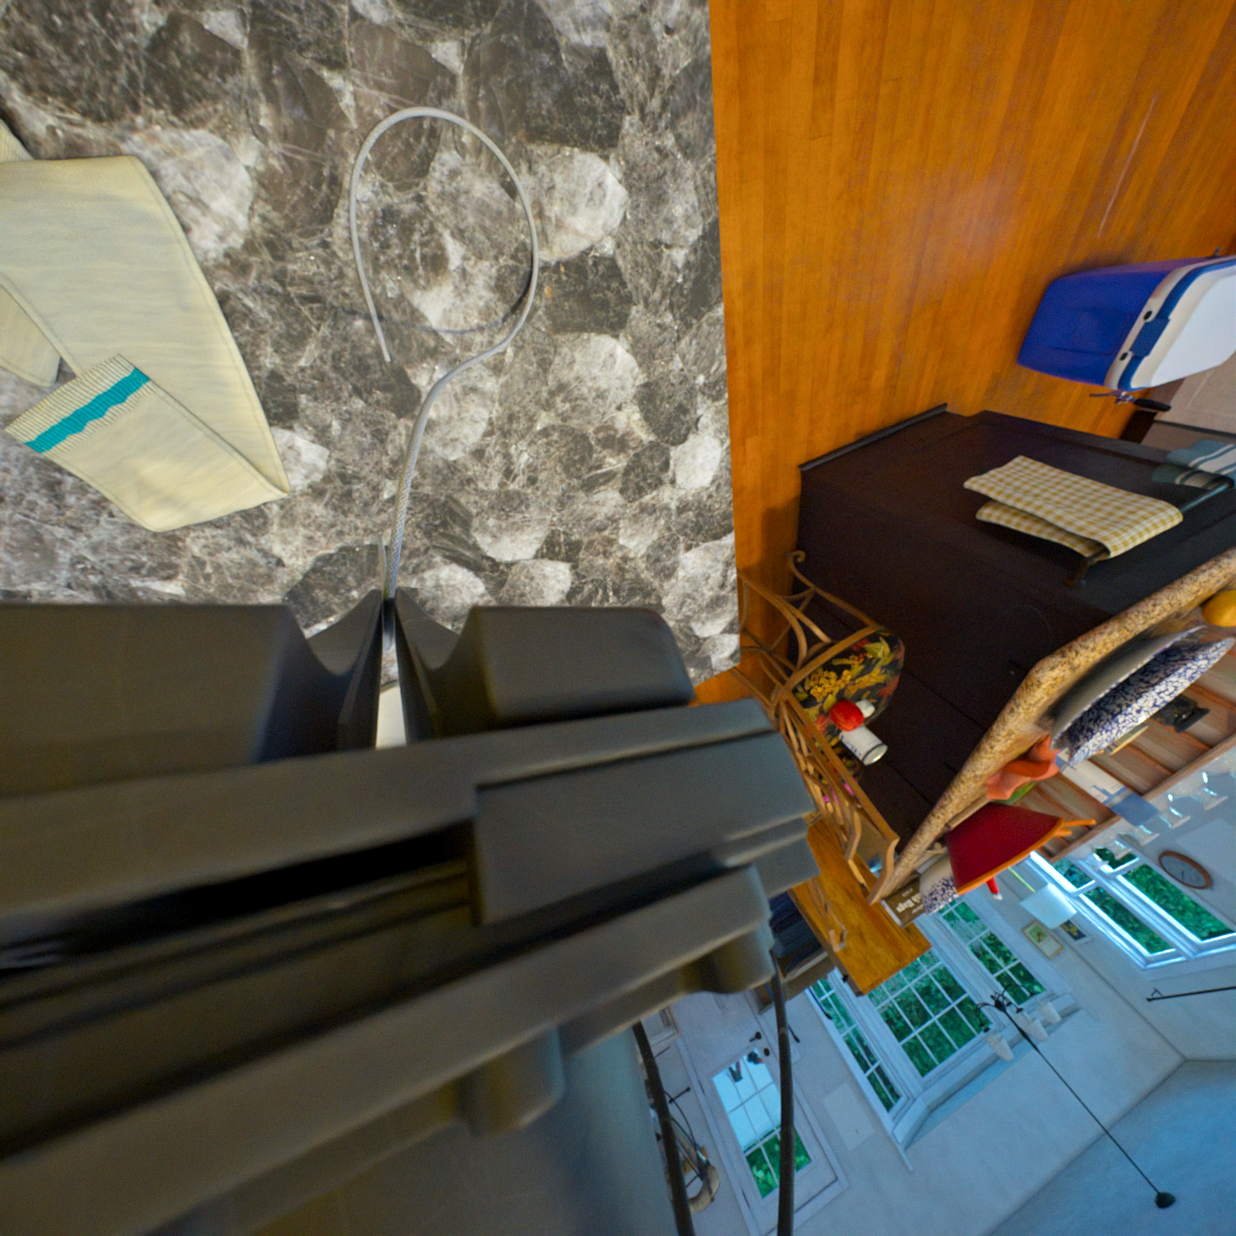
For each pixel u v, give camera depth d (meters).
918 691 1.381
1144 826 3.418
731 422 1.211
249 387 0.252
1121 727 0.950
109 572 0.276
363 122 0.214
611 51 0.234
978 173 1.086
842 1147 4.006
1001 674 1.087
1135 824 0.992
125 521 0.265
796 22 0.784
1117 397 1.466
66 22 0.171
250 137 0.204
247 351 0.244
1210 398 1.820
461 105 0.224
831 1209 3.783
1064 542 0.906
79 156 0.189
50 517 0.251
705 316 0.335
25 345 0.207
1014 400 1.663
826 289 1.100
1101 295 1.276
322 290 0.242
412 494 0.323
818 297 1.103
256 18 0.187
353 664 0.068
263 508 0.290
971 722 1.235
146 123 0.191
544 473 0.355
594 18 0.225
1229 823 2.913
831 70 0.845
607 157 0.259
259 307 0.236
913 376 1.386
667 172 0.274
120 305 0.213
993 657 1.087
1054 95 1.050
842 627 1.588
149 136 0.193
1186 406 1.884
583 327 0.305
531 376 0.310
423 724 0.068
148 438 0.245
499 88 0.226
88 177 0.184
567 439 0.346
